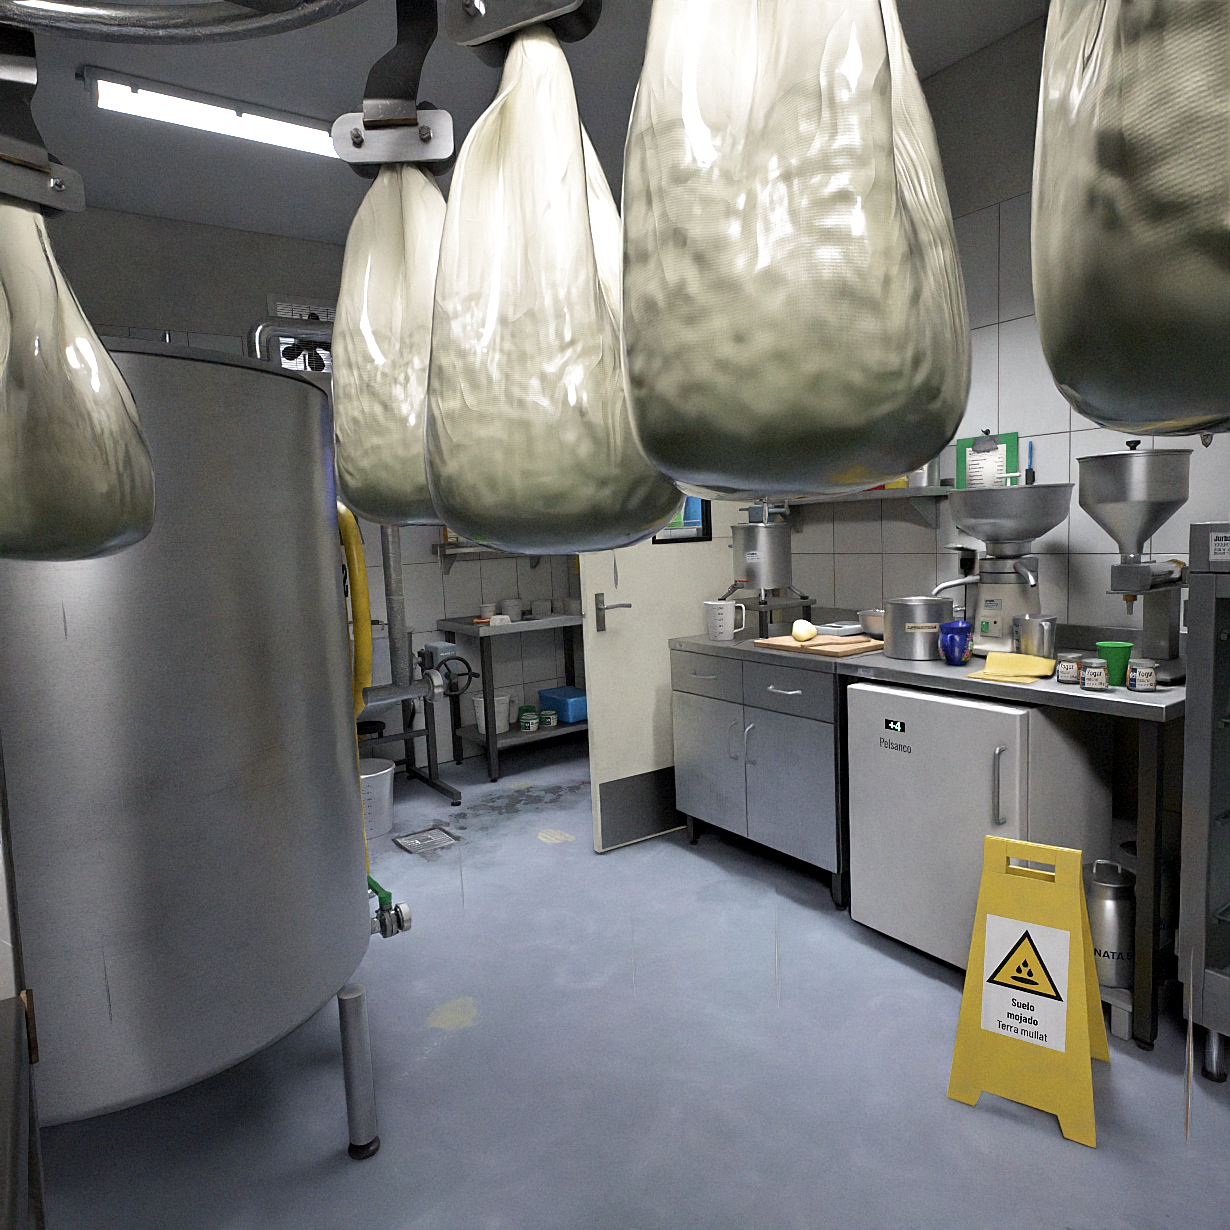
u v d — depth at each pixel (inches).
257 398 61.81
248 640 61.28
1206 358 7.36
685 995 94.00
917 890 97.35
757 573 131.08
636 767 138.28
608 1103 77.03
